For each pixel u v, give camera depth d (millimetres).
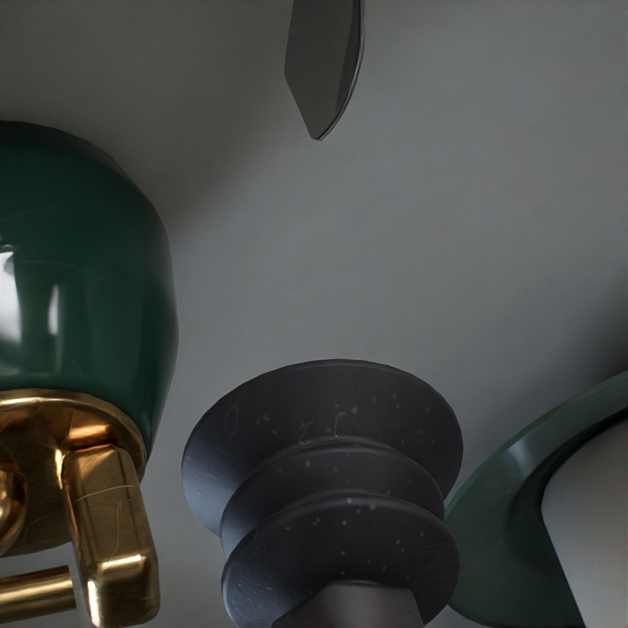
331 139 376
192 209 381
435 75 370
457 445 154
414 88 371
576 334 457
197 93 355
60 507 343
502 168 398
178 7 336
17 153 335
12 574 472
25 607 315
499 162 397
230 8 340
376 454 144
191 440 151
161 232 359
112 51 340
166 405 433
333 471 143
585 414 456
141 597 318
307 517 139
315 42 336
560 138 396
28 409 317
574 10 366
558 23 367
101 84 346
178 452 449
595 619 467
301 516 139
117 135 358
